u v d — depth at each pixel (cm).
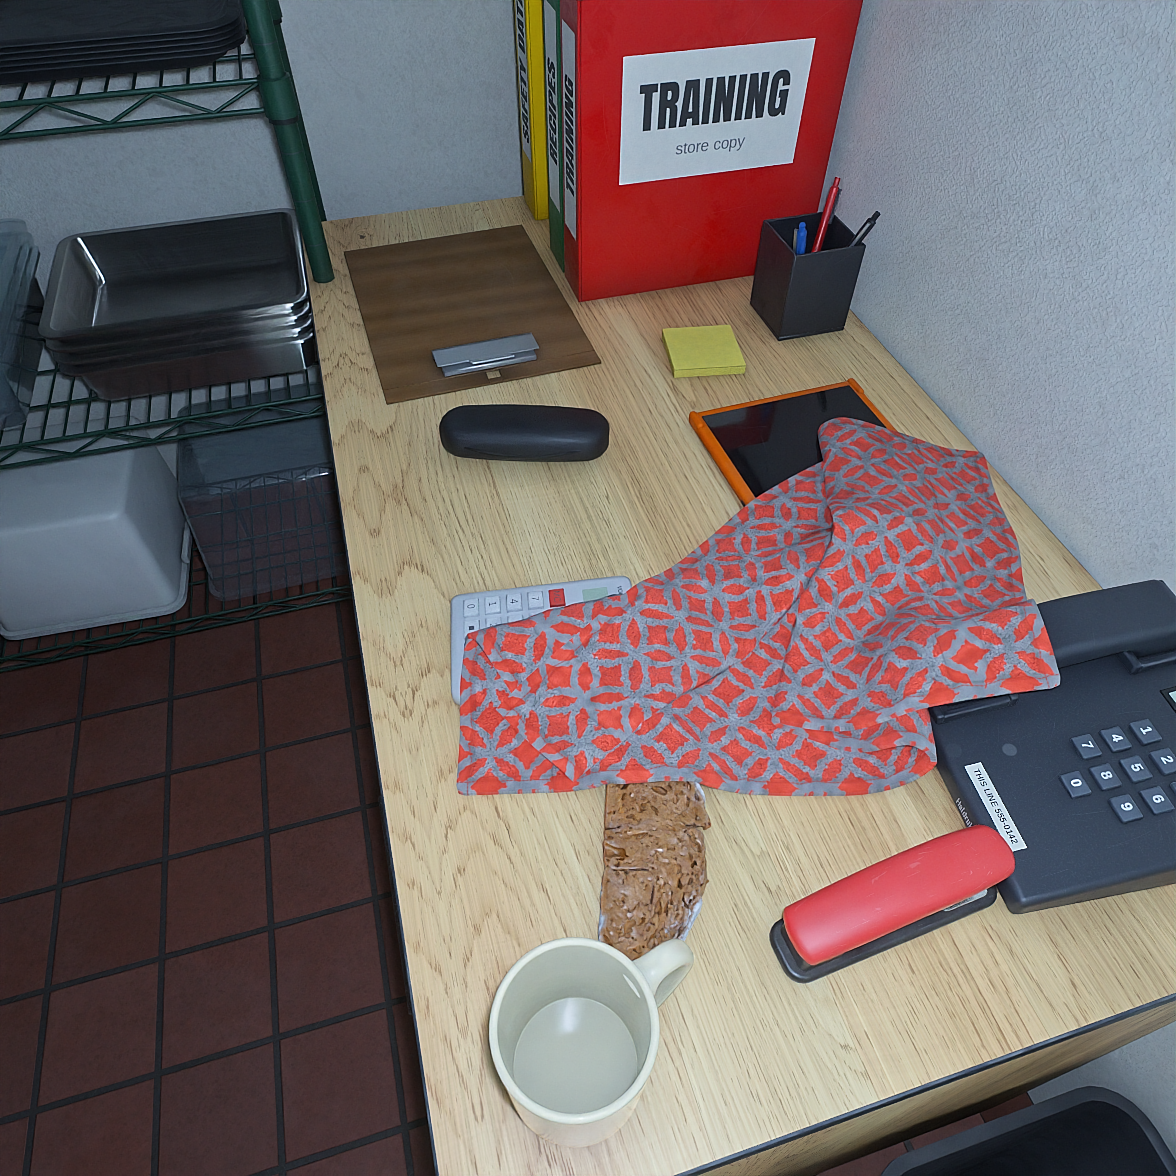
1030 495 76.2
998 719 57.6
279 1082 110.6
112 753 142.0
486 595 67.0
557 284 100.2
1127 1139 77.4
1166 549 63.6
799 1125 44.9
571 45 79.3
